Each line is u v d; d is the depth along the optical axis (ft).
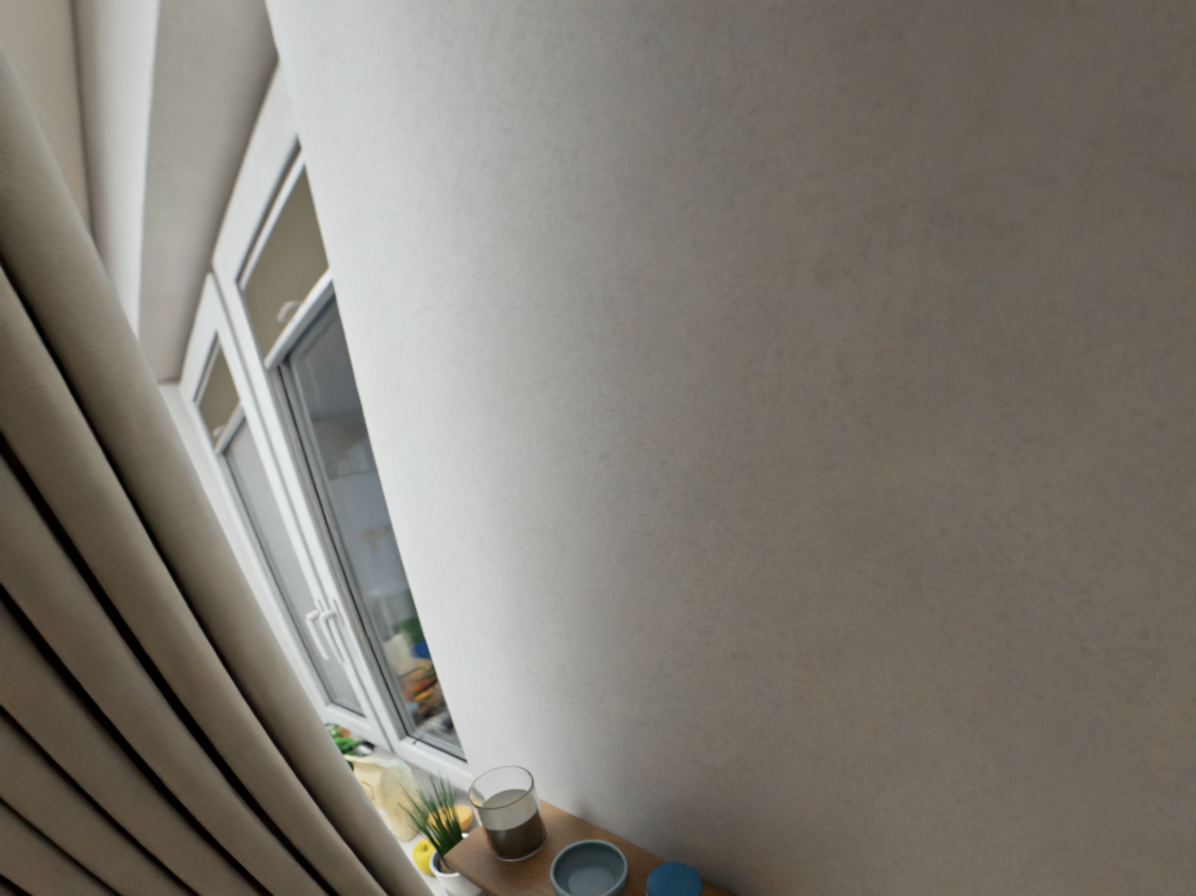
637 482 0.664
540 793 1.856
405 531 1.074
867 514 0.505
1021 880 0.786
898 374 0.303
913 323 0.234
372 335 0.500
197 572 0.536
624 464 0.641
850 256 0.193
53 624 0.308
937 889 0.973
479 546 0.997
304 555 2.000
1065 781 0.586
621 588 0.899
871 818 0.970
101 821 0.559
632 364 0.456
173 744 0.648
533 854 1.657
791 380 0.384
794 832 1.167
